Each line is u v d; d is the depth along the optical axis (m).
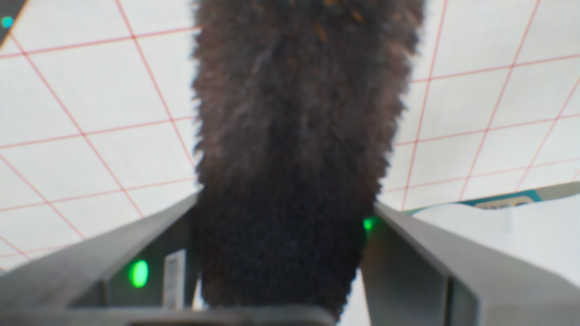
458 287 0.063
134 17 0.159
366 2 0.074
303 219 0.103
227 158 0.093
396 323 0.089
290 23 0.078
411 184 0.279
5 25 0.152
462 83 0.213
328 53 0.079
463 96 0.221
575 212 0.317
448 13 0.179
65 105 0.186
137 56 0.172
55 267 0.065
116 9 0.156
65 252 0.071
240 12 0.078
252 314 0.051
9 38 0.158
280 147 0.092
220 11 0.078
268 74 0.083
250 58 0.080
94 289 0.060
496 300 0.057
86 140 0.204
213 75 0.081
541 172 0.293
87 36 0.162
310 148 0.092
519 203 0.636
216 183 0.099
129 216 0.258
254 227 0.108
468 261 0.070
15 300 0.054
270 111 0.086
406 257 0.083
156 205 0.254
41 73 0.172
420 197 0.294
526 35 0.195
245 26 0.077
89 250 0.073
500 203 0.639
